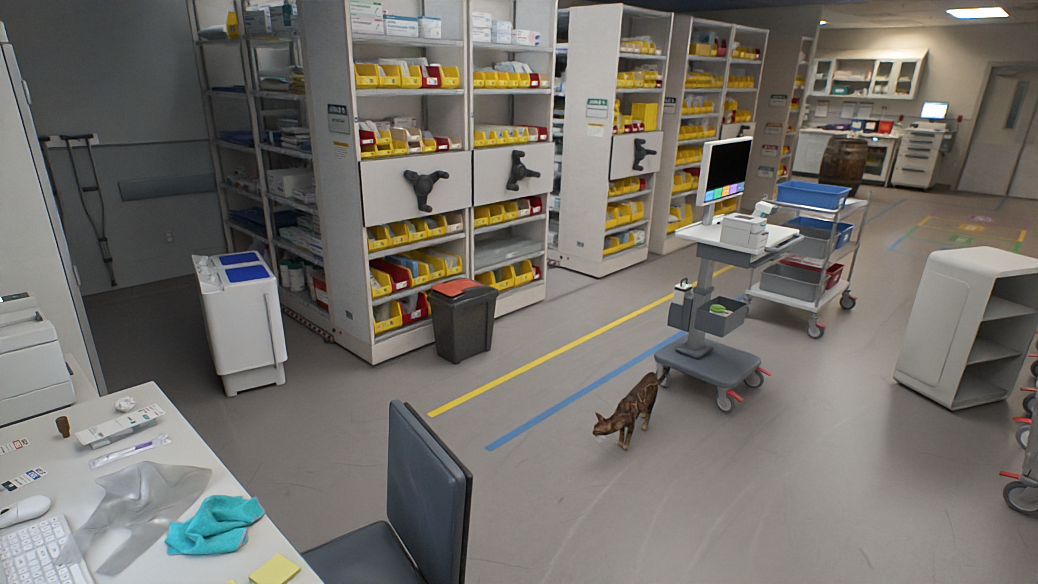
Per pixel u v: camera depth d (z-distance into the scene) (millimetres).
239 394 3326
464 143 3705
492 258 4296
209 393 3329
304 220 4302
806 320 4536
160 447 1644
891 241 6855
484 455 2844
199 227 4895
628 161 5090
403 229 3590
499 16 4201
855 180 9280
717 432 3072
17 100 2019
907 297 5073
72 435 1688
